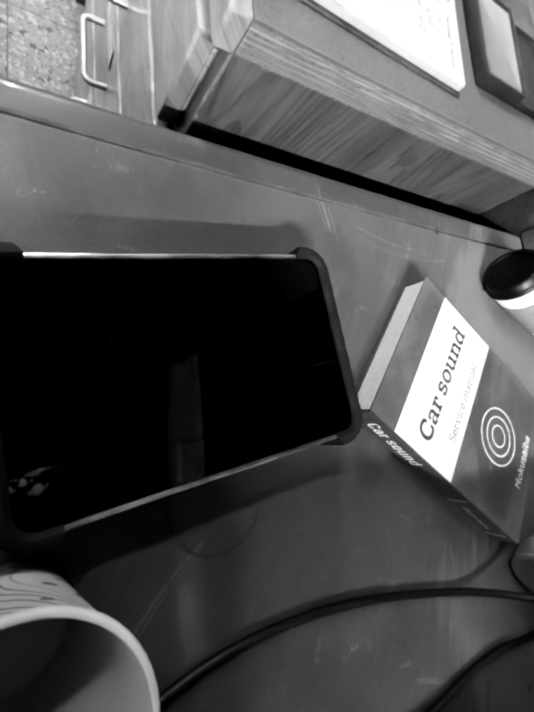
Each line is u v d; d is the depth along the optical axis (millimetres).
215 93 338
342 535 307
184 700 230
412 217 431
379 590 315
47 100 253
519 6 529
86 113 264
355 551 310
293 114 368
